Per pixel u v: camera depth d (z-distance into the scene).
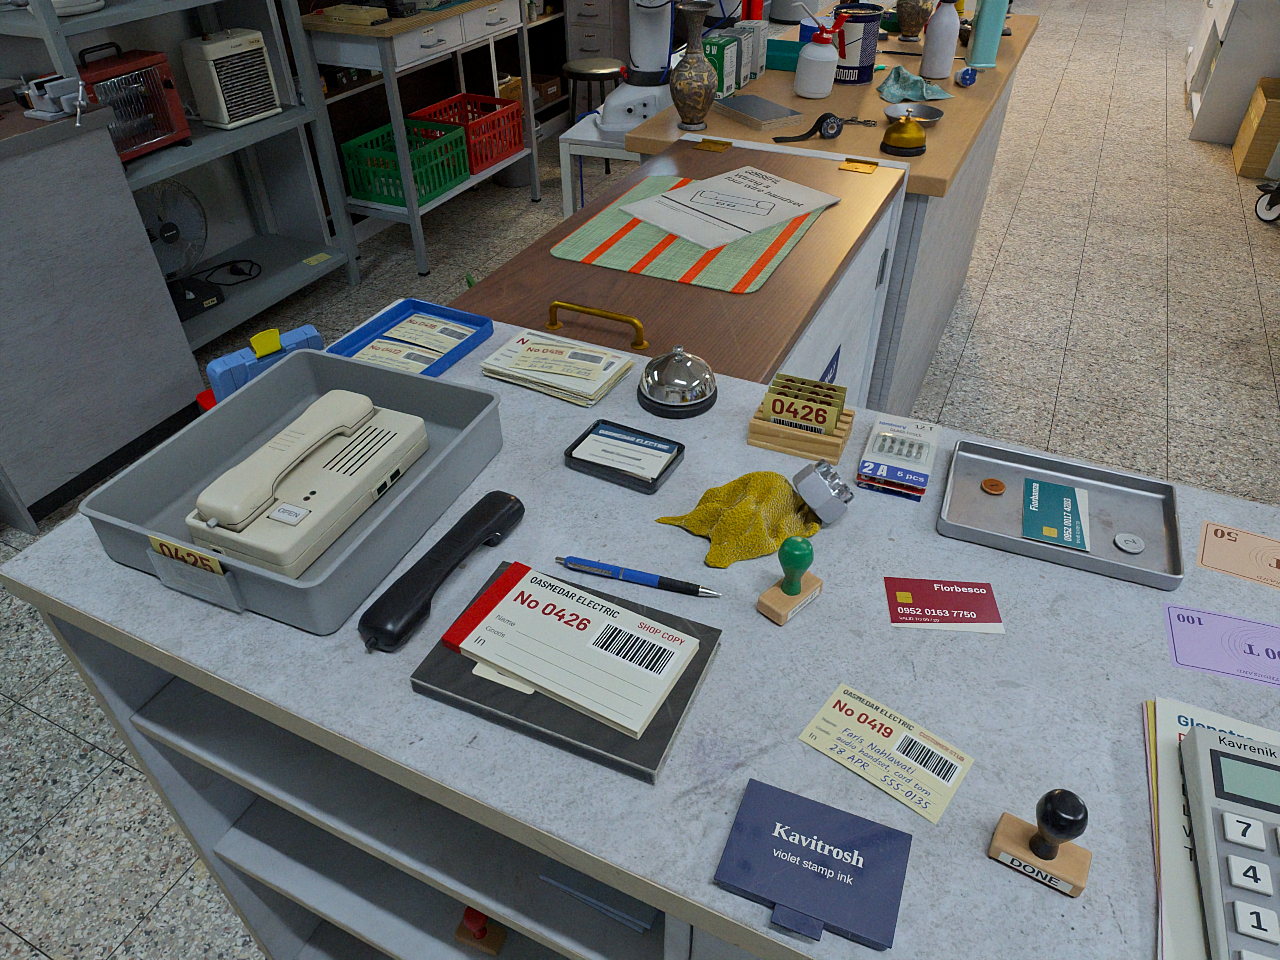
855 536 0.741
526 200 3.867
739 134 1.746
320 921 1.292
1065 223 3.591
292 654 0.646
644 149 1.759
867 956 0.473
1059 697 0.606
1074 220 3.615
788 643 0.649
